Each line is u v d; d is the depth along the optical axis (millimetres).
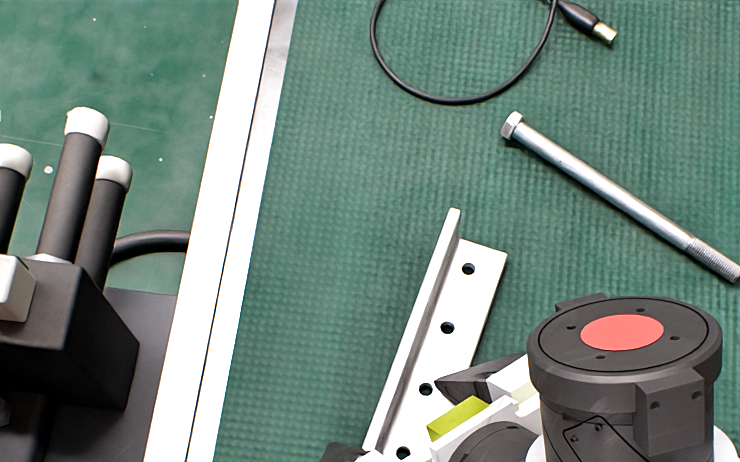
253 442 503
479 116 564
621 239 542
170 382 517
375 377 515
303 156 555
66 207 629
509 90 570
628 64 577
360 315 526
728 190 552
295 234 540
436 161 555
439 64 575
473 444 389
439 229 542
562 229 543
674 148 560
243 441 503
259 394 511
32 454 677
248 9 589
